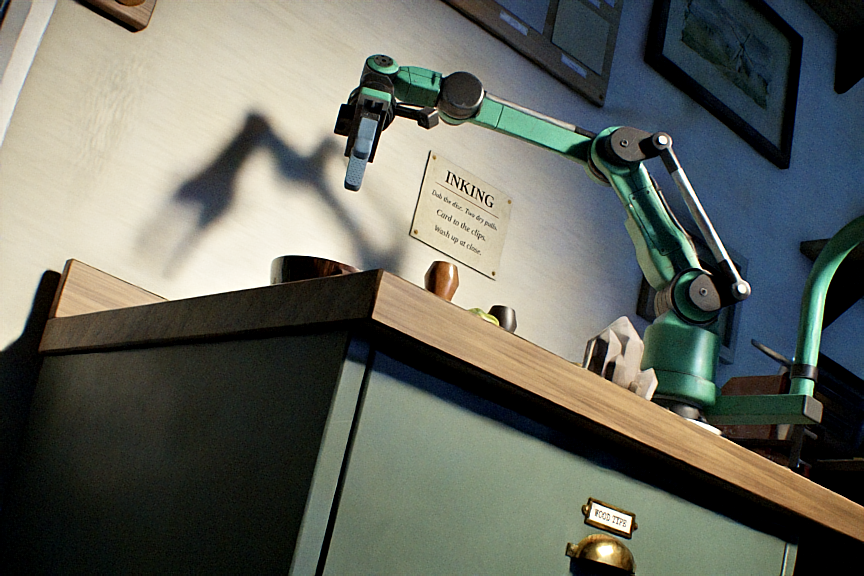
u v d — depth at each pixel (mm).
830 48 2499
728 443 1106
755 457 1134
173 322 1048
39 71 1311
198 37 1457
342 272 1103
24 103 1296
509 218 1789
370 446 865
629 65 2018
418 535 887
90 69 1355
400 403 887
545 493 980
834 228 2434
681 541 1096
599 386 990
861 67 2456
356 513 851
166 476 979
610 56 1965
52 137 1317
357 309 849
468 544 920
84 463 1102
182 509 942
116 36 1381
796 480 1181
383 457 872
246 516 872
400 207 1654
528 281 1809
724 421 1385
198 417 975
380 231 1627
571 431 1030
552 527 983
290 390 890
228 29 1488
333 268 1116
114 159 1369
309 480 832
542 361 947
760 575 1179
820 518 1208
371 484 863
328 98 1586
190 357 1021
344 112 1356
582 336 1879
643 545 1059
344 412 852
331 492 838
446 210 1706
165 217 1409
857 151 2534
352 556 845
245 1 1508
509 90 1816
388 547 868
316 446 841
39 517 1136
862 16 2438
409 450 889
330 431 843
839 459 1643
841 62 2502
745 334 2180
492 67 1796
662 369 1371
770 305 2244
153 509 976
